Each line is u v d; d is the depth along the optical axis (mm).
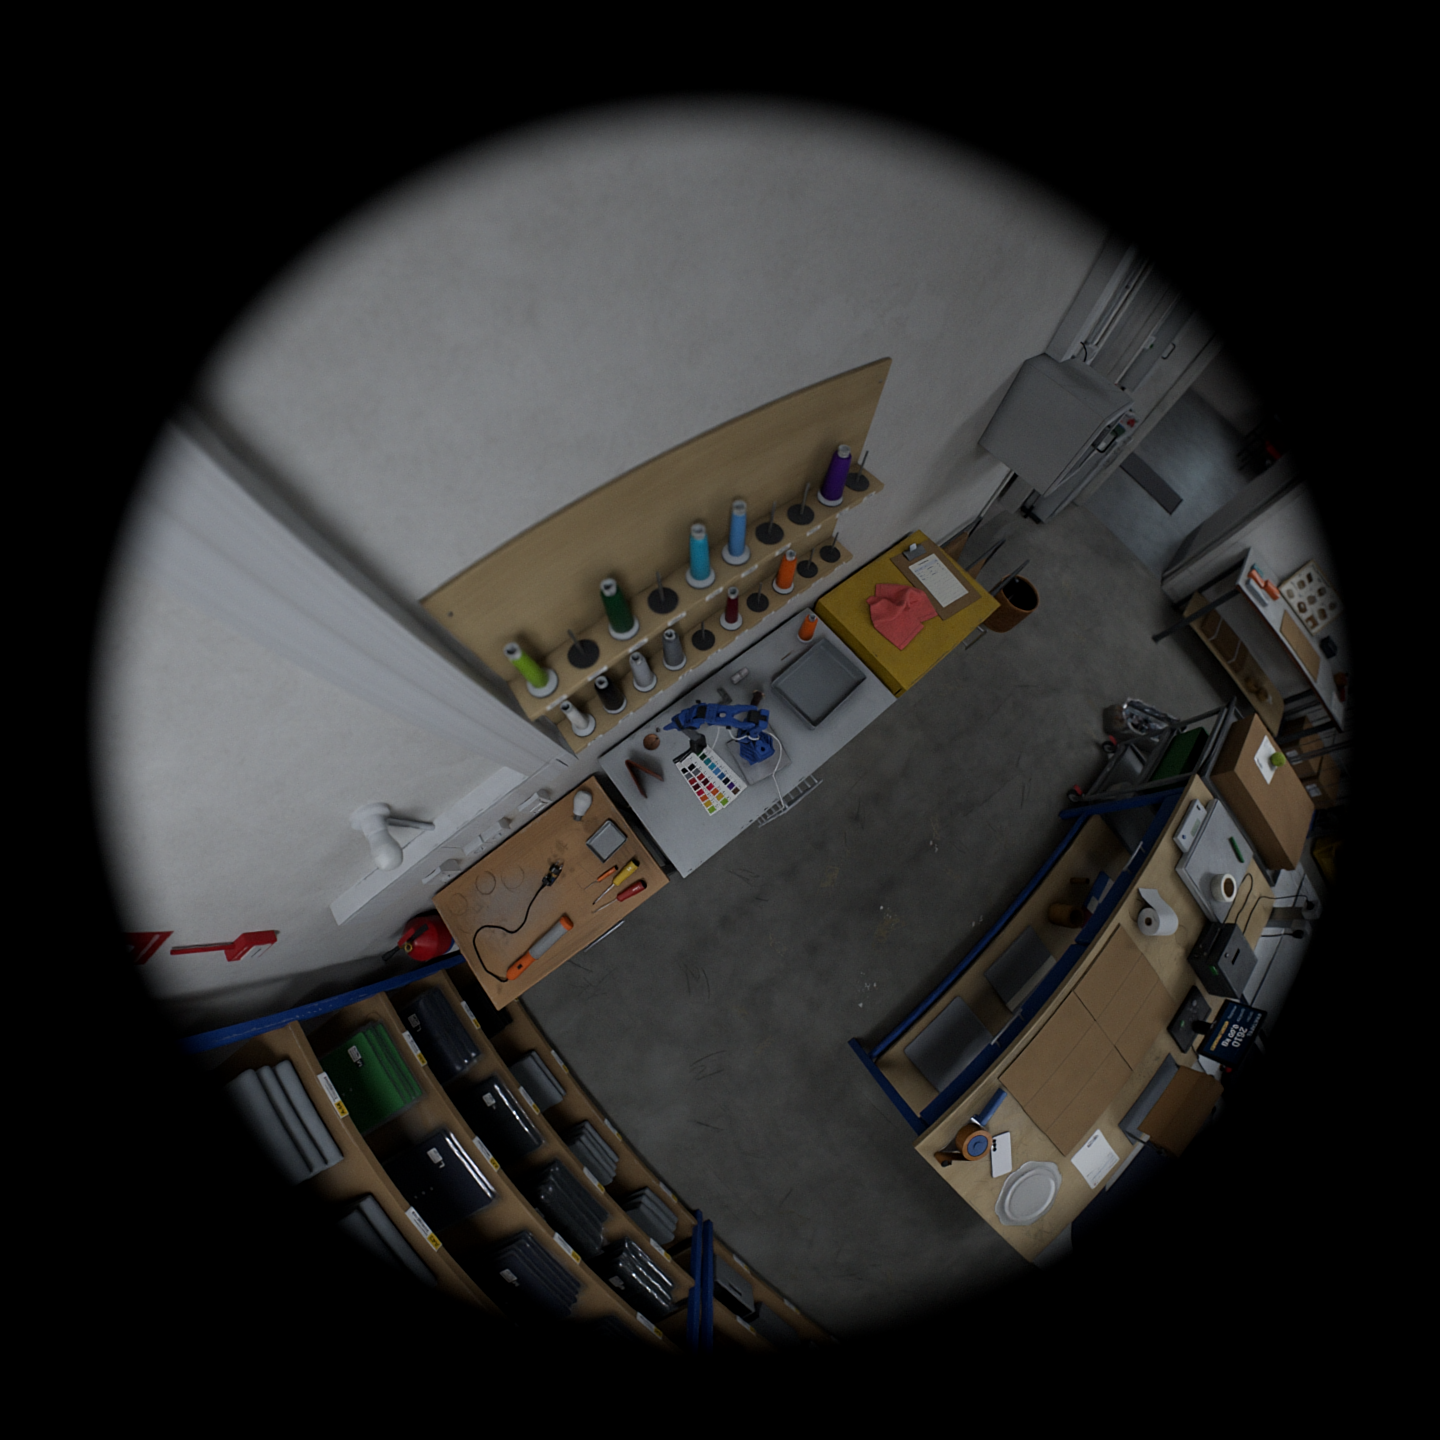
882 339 606
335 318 209
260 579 273
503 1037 1754
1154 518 3042
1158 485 3202
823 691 1364
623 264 312
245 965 741
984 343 783
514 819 1267
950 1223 1519
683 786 1269
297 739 481
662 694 1280
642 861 1295
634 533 633
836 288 467
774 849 2171
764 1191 1625
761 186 300
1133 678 2508
